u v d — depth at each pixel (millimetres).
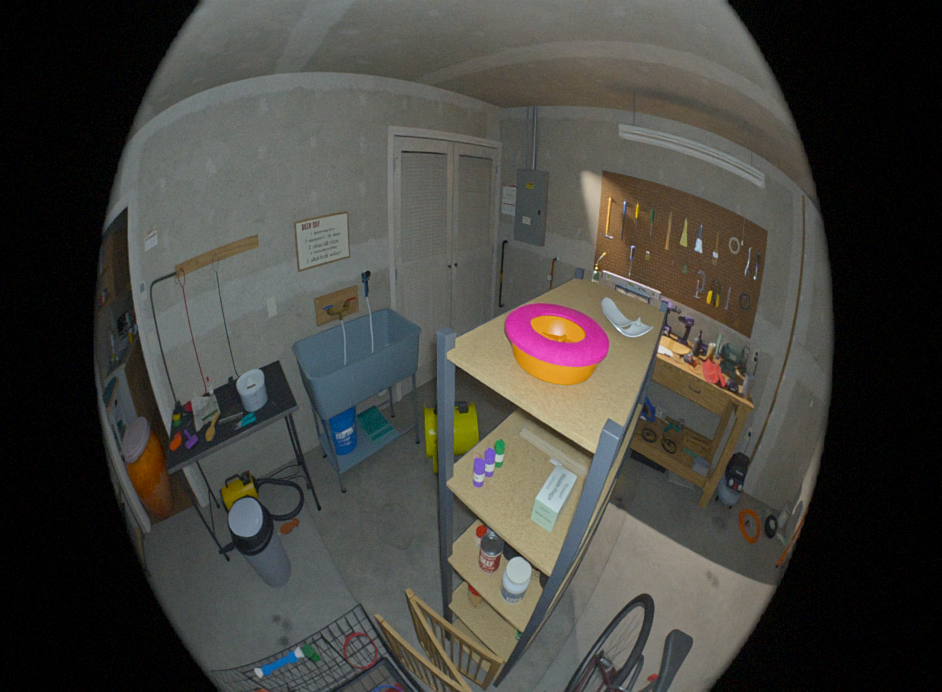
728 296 1669
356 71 1667
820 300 696
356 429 2116
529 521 635
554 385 517
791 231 999
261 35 754
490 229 3334
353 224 2109
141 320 916
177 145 879
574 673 970
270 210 1587
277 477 1955
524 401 480
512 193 3161
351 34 1102
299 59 1205
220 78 903
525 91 2208
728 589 967
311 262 1919
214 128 1079
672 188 1892
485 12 996
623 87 1522
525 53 1420
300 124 1554
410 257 2629
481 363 571
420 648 1159
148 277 932
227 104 1090
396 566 1568
